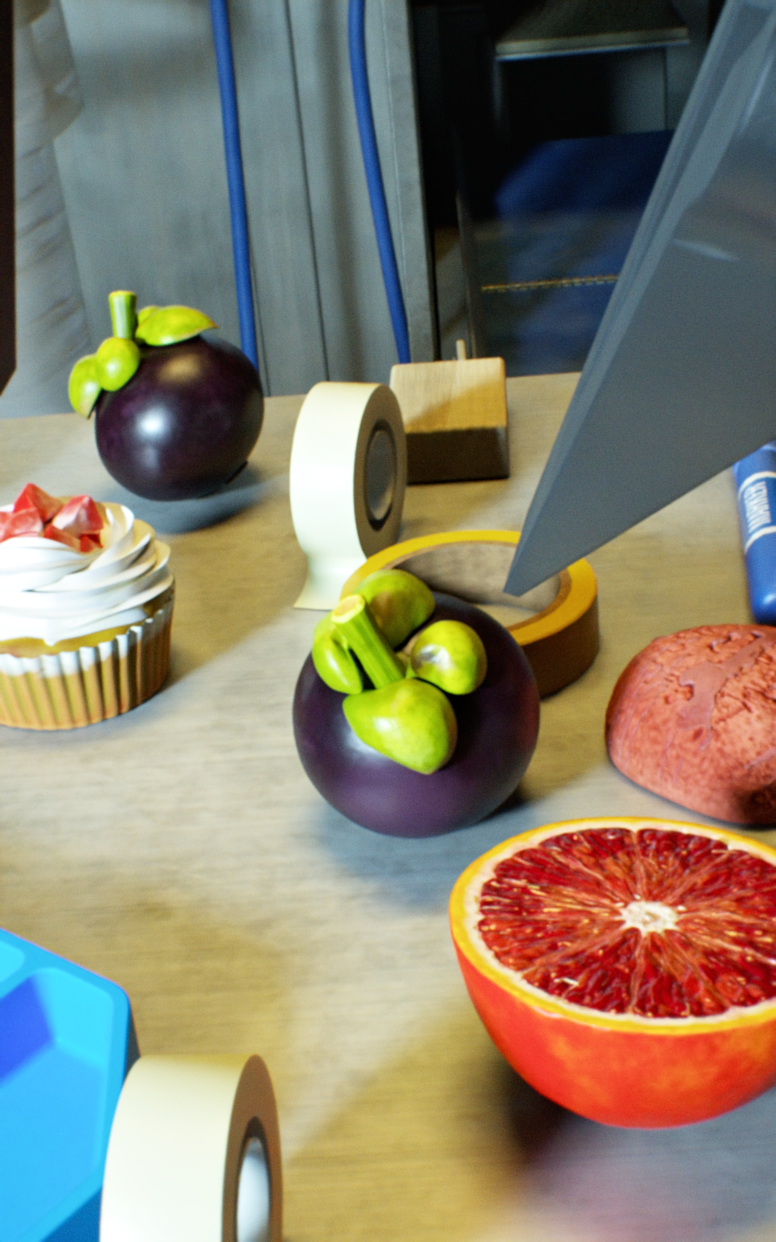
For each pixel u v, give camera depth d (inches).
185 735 20.49
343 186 72.40
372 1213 14.39
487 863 15.32
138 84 70.59
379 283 74.23
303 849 18.50
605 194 82.79
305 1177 14.76
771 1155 14.54
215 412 24.29
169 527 24.96
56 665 20.17
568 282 73.45
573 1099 14.05
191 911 17.81
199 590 23.35
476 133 106.58
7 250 6.81
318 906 17.70
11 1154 15.11
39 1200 14.65
